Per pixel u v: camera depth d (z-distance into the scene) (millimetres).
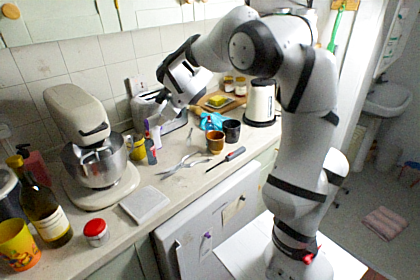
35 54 880
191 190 863
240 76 1495
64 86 823
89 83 1050
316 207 593
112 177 776
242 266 736
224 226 1043
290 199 482
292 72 448
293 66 444
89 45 994
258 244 797
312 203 502
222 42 558
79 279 635
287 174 499
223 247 792
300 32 477
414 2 1403
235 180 979
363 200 1952
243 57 449
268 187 517
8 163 537
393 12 1068
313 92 437
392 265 1501
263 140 1127
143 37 1144
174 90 809
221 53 580
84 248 681
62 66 954
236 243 803
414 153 2192
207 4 932
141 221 742
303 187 487
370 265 1502
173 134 1198
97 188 829
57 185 906
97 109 690
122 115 1219
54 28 624
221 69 631
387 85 2054
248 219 1206
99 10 680
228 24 531
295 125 476
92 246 678
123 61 1119
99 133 714
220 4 976
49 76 936
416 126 2103
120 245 694
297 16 515
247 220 1201
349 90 1159
